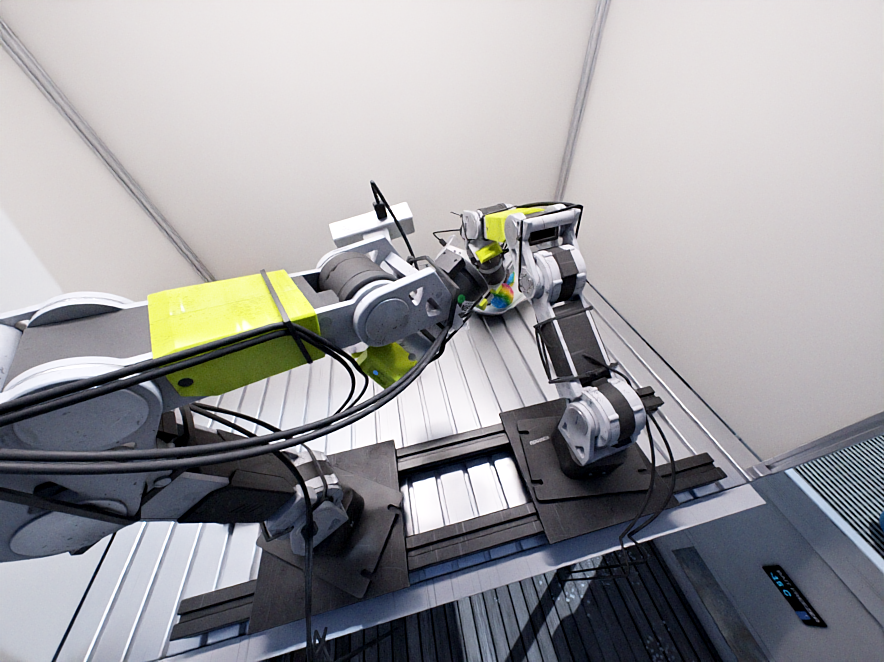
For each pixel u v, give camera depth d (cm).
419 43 57.0
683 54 46.6
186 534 45.8
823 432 39.4
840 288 35.1
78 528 14.5
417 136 68.4
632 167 60.6
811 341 38.7
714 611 90.1
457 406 58.3
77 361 11.8
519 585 105.8
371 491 43.4
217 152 62.2
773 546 69.1
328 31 53.2
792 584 66.1
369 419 57.6
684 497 44.9
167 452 10.9
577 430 36.8
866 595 53.2
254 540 44.7
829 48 32.1
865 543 53.2
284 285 19.0
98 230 54.4
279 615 35.2
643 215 60.4
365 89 60.2
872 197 31.4
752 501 44.2
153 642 37.6
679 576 101.7
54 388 10.7
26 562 36.6
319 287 21.9
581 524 39.6
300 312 16.9
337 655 96.6
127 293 57.5
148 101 54.5
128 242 60.0
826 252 35.6
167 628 38.4
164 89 53.8
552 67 64.5
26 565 36.5
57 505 12.9
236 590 37.5
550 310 37.6
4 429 10.7
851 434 35.7
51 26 46.1
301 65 55.6
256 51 53.0
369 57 56.9
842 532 54.8
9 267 40.9
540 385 60.4
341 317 18.9
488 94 65.5
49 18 45.6
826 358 37.6
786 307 40.6
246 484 22.4
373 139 66.8
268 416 59.6
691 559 95.3
